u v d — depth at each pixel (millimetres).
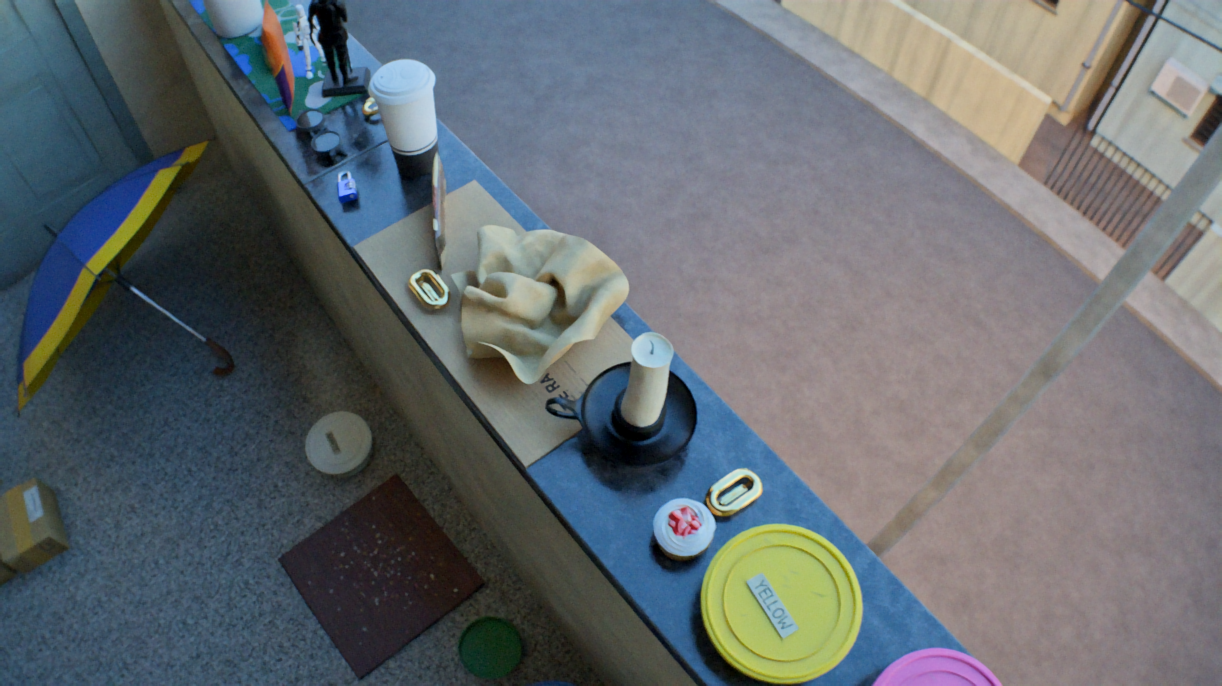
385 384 1817
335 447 1827
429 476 1843
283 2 1451
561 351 931
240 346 2052
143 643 1581
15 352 2036
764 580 759
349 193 1107
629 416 851
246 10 1347
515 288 921
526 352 960
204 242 2271
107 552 1702
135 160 2228
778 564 771
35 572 1660
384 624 1625
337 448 1825
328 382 1989
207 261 2227
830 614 739
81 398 1950
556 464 889
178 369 2008
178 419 1919
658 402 819
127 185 1636
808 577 762
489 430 920
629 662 1153
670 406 897
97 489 1797
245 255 2239
